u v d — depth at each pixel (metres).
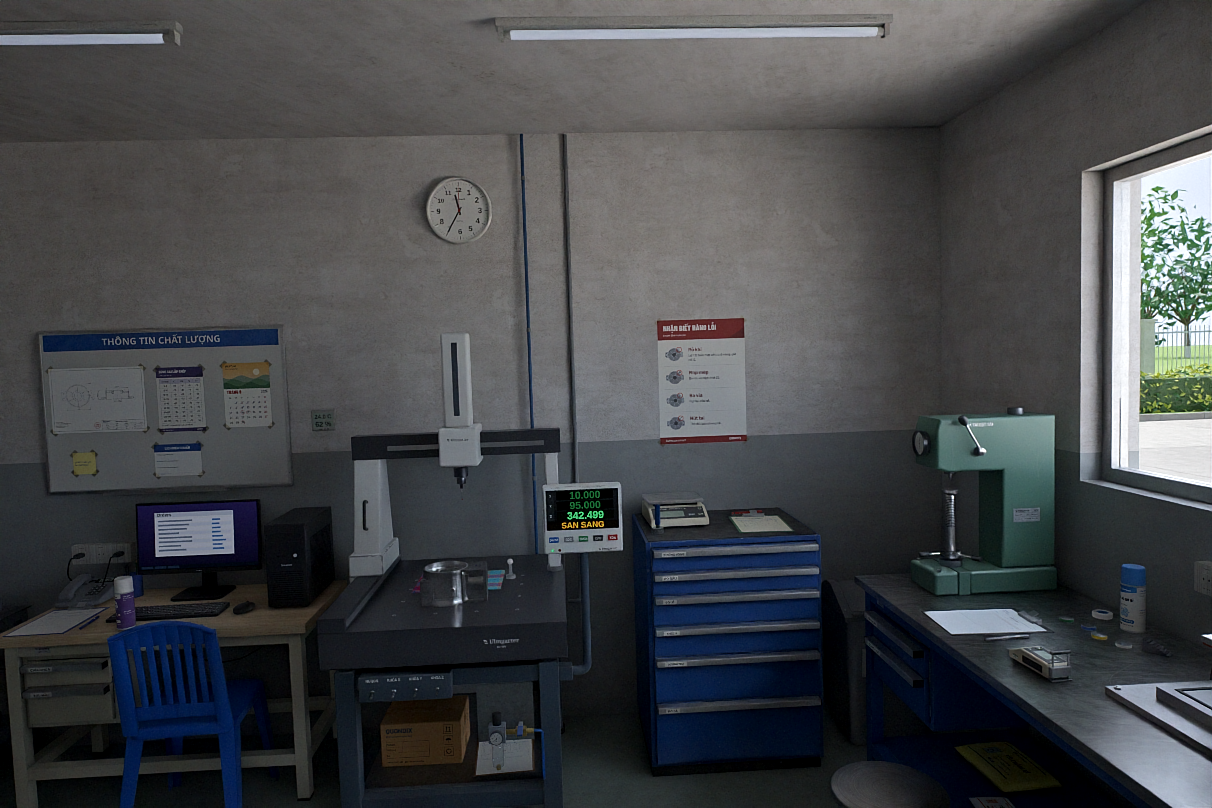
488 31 2.446
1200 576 2.205
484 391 3.624
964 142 3.459
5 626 3.366
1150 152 2.461
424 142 3.543
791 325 3.686
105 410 3.516
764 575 3.075
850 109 3.357
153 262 3.507
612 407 3.662
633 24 2.370
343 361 3.580
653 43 2.581
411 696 2.672
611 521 2.709
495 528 3.664
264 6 2.228
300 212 3.530
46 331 3.480
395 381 3.598
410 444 3.237
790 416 3.712
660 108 3.261
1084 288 2.725
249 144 3.501
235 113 3.150
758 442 3.710
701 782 3.132
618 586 3.713
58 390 3.499
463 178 3.523
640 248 3.625
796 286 3.677
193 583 3.601
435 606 2.895
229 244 3.521
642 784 3.132
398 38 2.477
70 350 3.493
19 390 3.507
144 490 3.491
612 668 3.735
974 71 2.942
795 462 3.726
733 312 3.667
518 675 2.739
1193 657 2.161
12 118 3.123
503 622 2.694
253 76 2.758
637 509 3.697
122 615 3.010
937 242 3.702
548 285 3.612
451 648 2.665
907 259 3.699
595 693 3.738
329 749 3.501
